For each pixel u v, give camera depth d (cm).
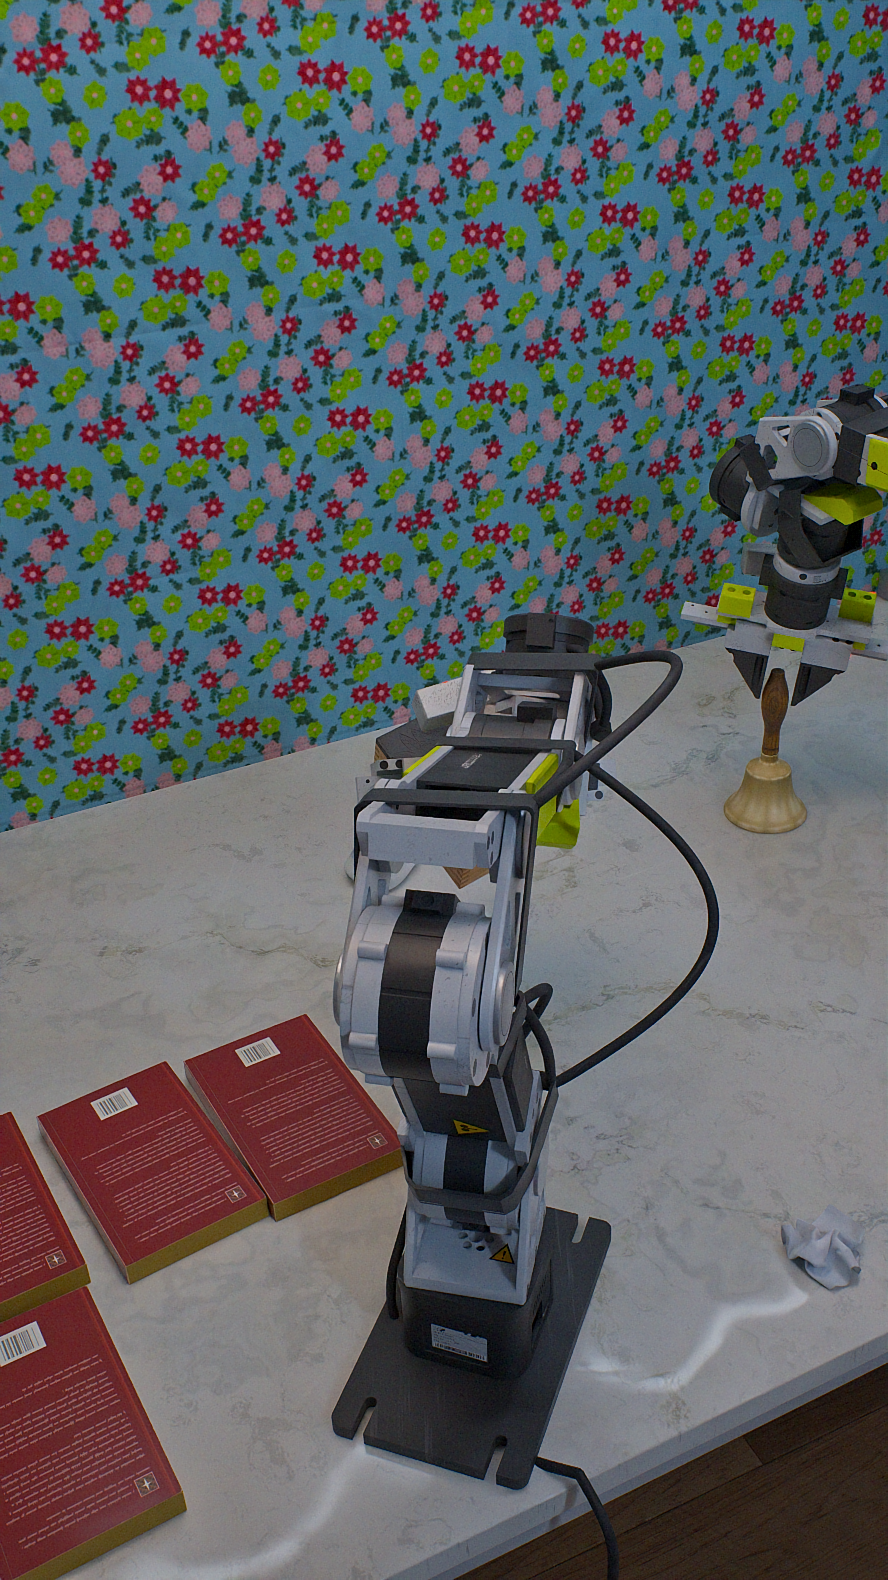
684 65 147.4
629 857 145.1
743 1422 95.1
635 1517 169.8
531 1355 95.7
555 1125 115.0
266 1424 93.9
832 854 144.1
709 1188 108.9
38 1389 94.6
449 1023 69.4
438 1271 92.7
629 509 169.6
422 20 134.3
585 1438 92.2
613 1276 102.6
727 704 170.1
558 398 158.7
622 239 153.3
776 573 133.2
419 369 150.1
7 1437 91.8
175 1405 95.4
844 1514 169.1
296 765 162.6
